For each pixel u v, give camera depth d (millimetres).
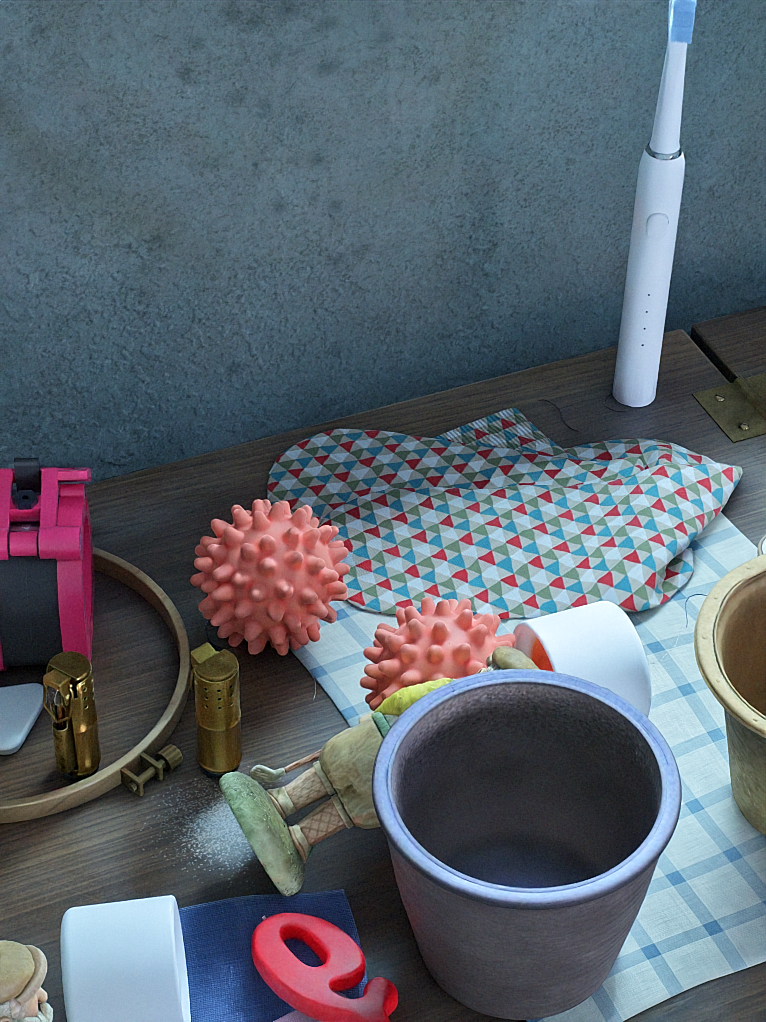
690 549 1104
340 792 936
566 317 1292
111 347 1168
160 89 1080
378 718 933
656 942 932
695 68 1213
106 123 1080
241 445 1167
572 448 1167
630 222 1265
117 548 1106
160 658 1050
